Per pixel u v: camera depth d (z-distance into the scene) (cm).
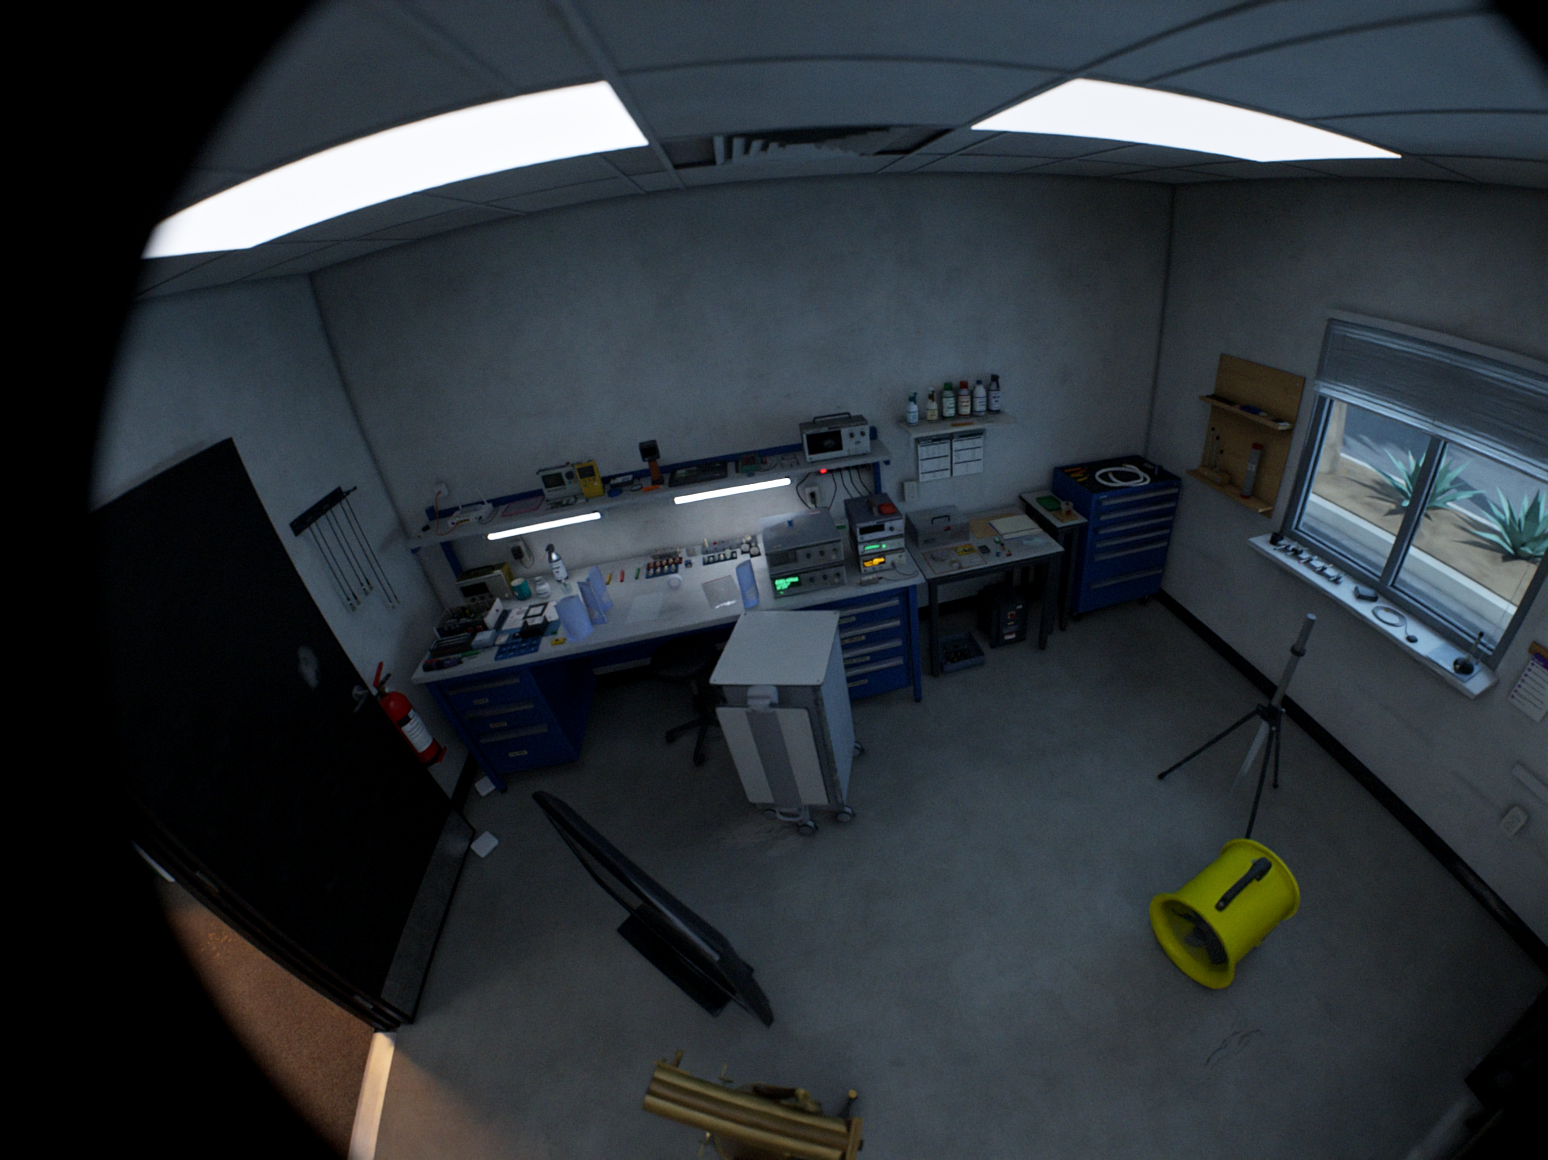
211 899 99.3
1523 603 152.2
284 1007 144.3
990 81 100.4
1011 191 254.4
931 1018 169.8
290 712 142.1
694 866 224.1
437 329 210.4
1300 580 254.7
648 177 177.9
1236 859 175.1
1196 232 268.0
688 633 243.5
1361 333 192.7
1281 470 253.0
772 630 224.3
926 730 287.3
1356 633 226.6
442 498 245.6
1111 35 72.1
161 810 86.5
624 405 253.9
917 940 194.8
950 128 153.7
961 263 266.3
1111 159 201.6
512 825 238.9
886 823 240.8
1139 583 349.3
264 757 127.1
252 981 148.9
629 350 242.7
